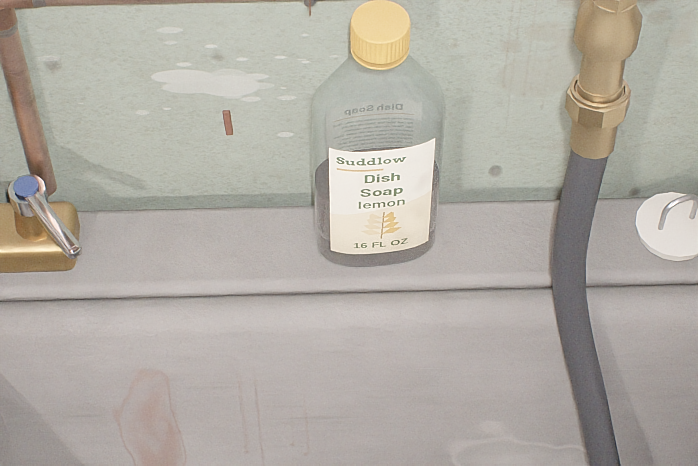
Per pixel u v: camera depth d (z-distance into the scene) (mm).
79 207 1128
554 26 989
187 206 1130
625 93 848
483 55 1009
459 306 1045
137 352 1056
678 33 998
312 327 1044
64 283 1056
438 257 1068
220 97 1035
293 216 1088
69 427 1131
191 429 1138
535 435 1159
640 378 1101
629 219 1086
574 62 1017
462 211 1090
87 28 978
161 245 1074
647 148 1092
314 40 993
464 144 1082
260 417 1127
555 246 949
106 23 975
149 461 1172
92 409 1112
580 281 970
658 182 1124
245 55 1003
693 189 1132
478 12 977
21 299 1058
